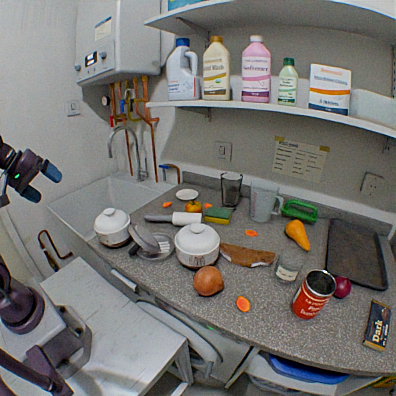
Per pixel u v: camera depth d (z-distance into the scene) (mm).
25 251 856
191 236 504
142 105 1025
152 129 1017
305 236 589
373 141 523
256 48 502
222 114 814
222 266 547
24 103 689
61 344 297
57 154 955
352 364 238
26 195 379
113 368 354
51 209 896
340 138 595
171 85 689
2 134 636
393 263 462
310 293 337
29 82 667
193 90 673
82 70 744
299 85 597
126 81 892
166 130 1012
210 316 407
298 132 678
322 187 709
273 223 726
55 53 716
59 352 291
